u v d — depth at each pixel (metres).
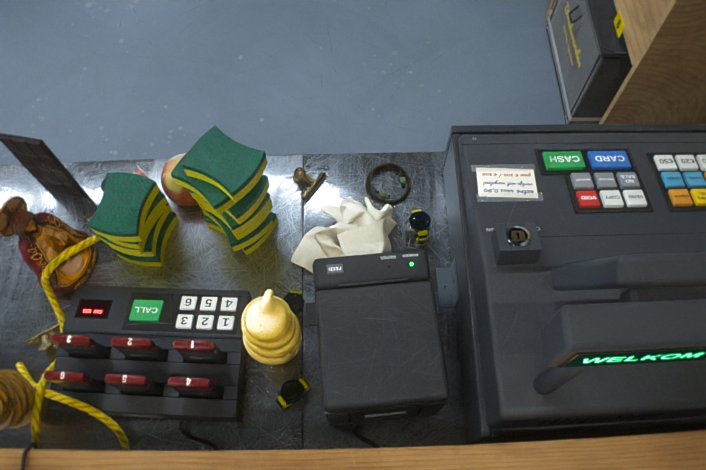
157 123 2.142
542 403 0.676
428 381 0.742
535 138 0.879
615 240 0.771
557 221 0.790
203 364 0.839
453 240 0.923
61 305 0.926
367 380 0.743
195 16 2.332
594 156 0.850
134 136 2.122
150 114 2.157
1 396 0.736
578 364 0.497
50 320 0.916
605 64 1.755
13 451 0.642
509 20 2.319
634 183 0.820
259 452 0.644
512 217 0.794
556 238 0.774
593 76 1.805
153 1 2.366
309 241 0.957
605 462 0.637
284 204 0.991
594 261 0.577
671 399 0.675
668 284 0.519
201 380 0.761
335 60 2.244
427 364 0.750
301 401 0.871
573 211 0.799
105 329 0.860
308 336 0.907
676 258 0.520
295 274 0.945
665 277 0.518
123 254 0.929
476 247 0.788
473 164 0.850
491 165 0.847
